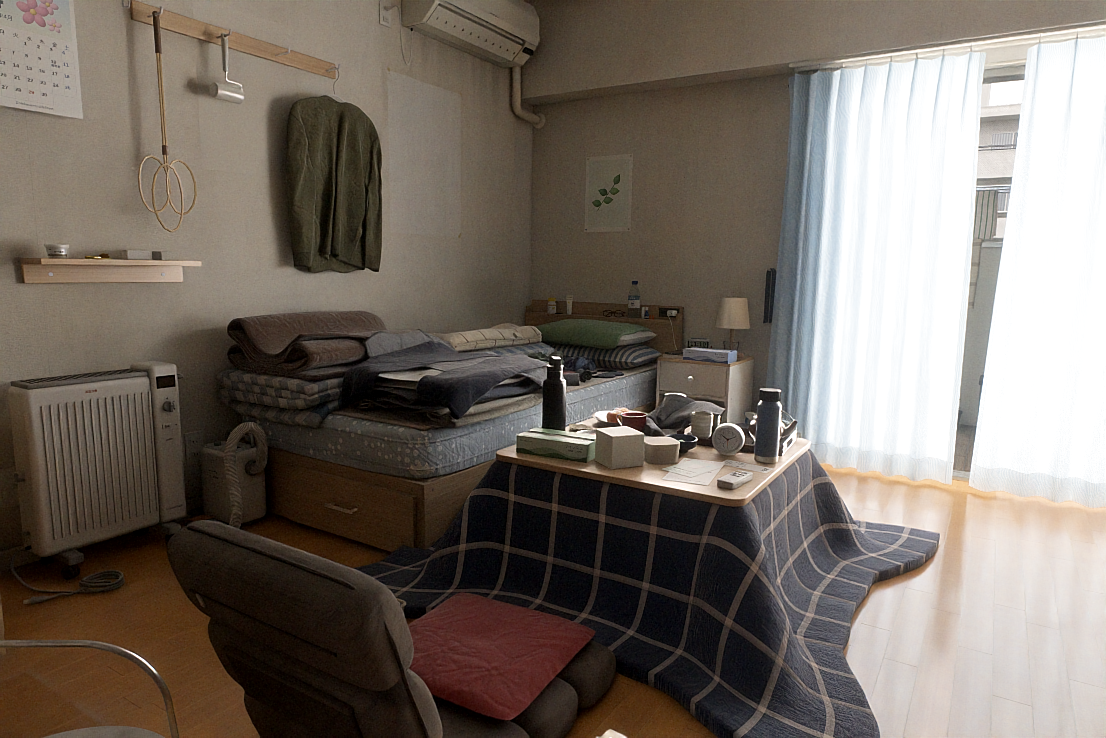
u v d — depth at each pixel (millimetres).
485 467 2422
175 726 848
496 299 4054
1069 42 2700
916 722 1473
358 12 3025
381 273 3283
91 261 2112
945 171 2971
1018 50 2906
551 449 2014
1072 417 2816
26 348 2107
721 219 3652
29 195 2076
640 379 3430
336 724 1036
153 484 2259
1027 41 2829
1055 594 2079
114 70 2237
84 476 2082
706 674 1573
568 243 4156
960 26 2852
